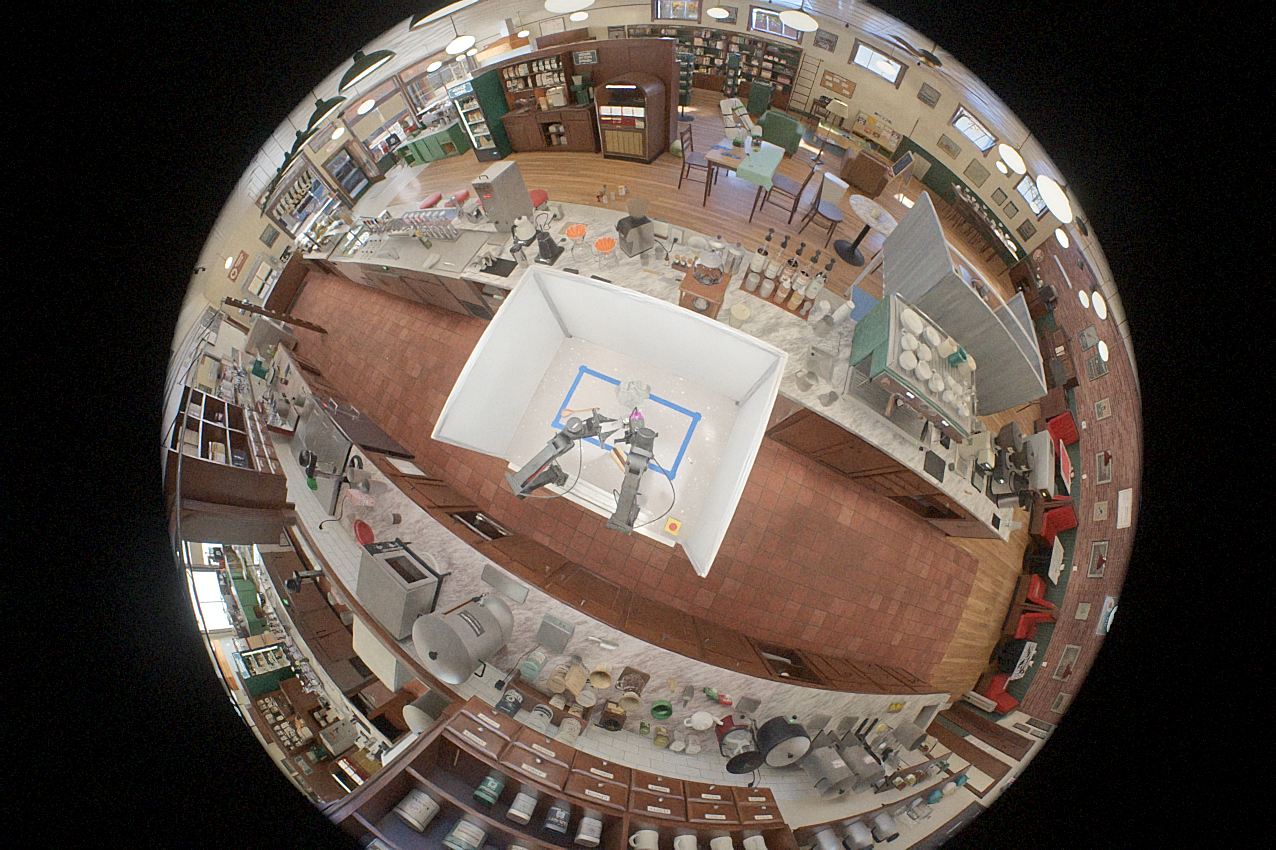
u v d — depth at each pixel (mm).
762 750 1012
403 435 2456
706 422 1565
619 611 1613
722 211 2872
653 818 475
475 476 2383
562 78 1864
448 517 1615
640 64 1637
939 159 2436
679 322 1102
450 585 1368
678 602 2204
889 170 2796
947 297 1037
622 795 559
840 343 1572
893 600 2130
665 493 1508
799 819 550
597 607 1537
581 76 1758
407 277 2014
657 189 2954
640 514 1452
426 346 2620
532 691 1235
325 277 3104
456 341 2614
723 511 1003
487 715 709
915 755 864
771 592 2201
